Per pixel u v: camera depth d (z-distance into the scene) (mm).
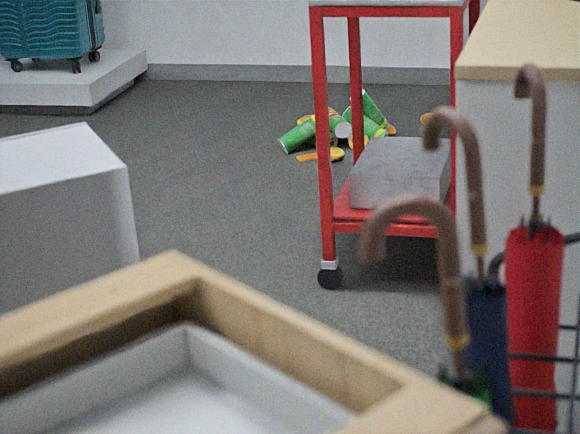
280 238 3147
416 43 4525
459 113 1207
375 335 2570
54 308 1037
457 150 1875
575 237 1539
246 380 1033
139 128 4252
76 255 1933
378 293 2777
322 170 2665
